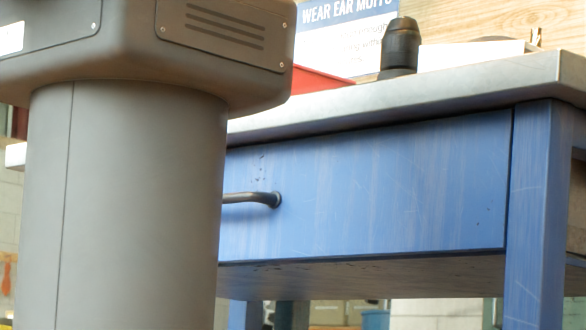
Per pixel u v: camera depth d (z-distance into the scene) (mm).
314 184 1520
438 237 1384
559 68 1253
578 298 5372
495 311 5591
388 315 7682
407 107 1381
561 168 1307
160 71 1049
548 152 1296
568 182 1314
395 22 1520
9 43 1118
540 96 1302
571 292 1638
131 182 1071
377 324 7731
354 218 1471
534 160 1305
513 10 1880
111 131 1076
